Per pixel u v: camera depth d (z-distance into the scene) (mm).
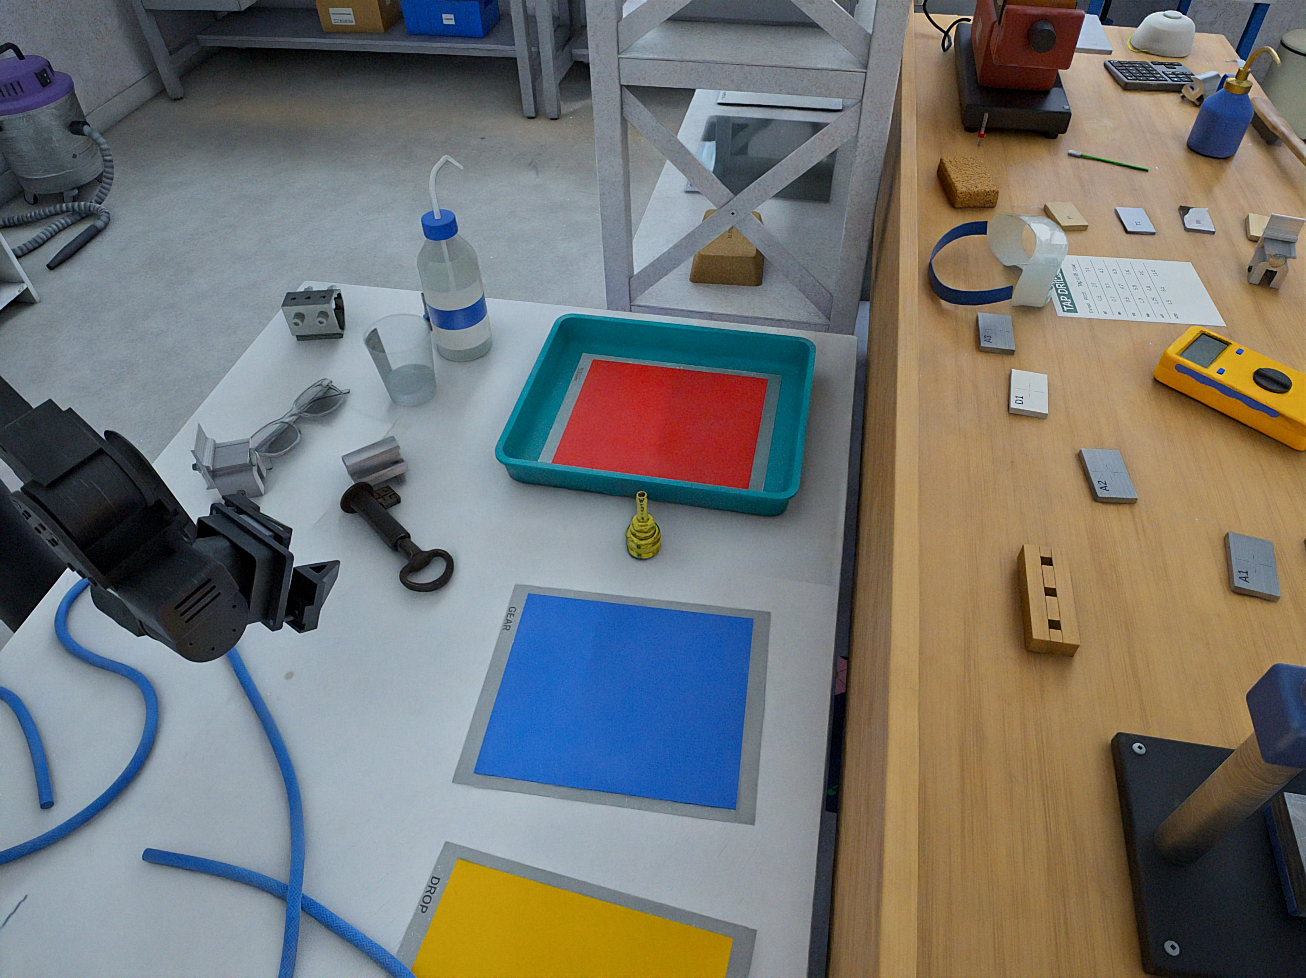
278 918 619
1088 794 668
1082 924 603
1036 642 747
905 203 898
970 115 1424
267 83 3979
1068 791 670
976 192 1260
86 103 3578
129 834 663
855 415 2015
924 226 1247
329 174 3328
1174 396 984
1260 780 515
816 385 1010
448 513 887
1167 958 569
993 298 1072
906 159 965
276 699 743
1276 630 765
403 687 749
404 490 910
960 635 772
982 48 1443
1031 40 1275
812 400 992
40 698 748
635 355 1050
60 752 712
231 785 690
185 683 756
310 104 3794
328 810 675
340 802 679
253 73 4071
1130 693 727
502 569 835
